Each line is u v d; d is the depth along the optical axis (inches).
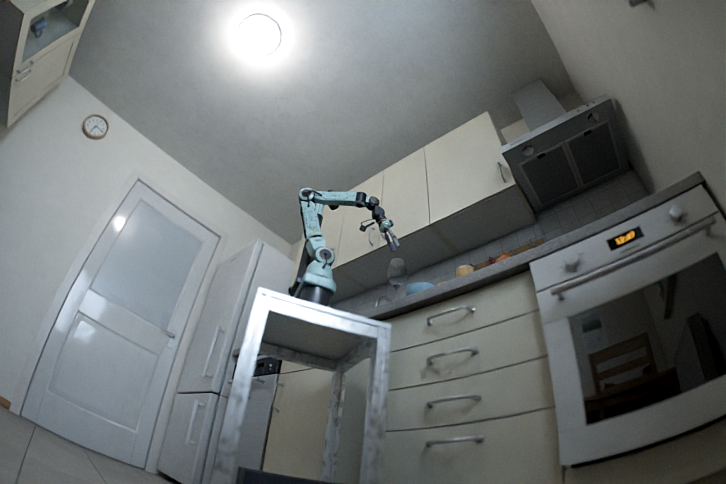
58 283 64.98
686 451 15.70
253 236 126.79
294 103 91.64
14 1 31.13
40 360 53.85
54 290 63.43
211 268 106.29
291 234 135.69
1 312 49.06
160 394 76.54
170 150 106.41
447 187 73.60
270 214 127.73
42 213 66.06
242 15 71.77
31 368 50.65
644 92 32.38
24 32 37.80
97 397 62.40
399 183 87.38
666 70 23.22
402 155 102.74
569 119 50.79
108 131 90.48
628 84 36.75
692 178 26.04
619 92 42.69
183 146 104.95
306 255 52.40
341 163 107.04
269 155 106.44
